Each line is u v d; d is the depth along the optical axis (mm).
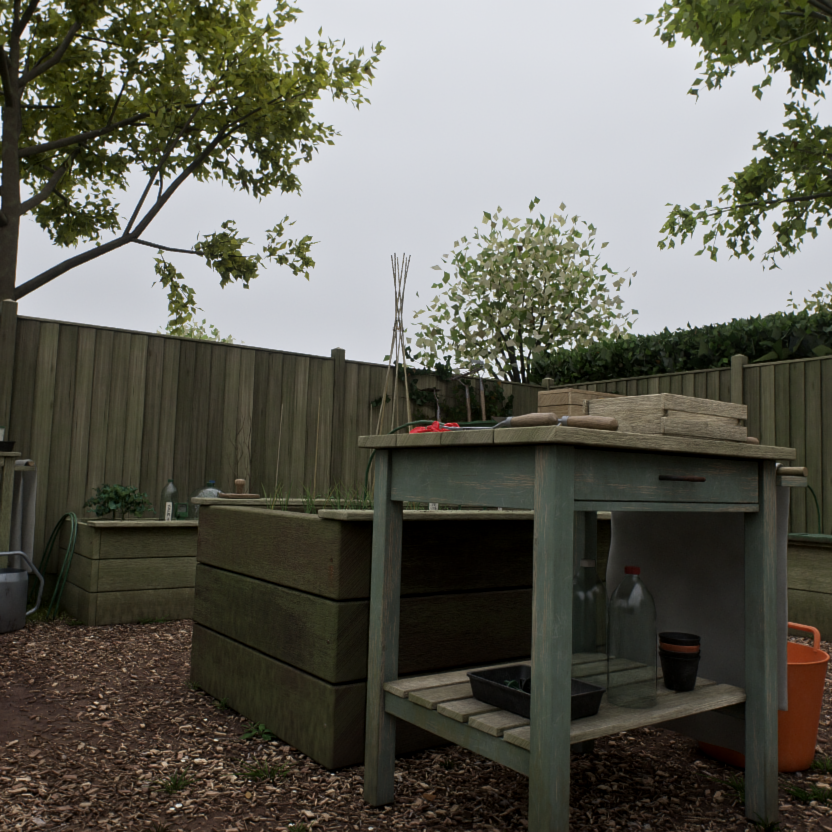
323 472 5195
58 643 3186
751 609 1712
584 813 1711
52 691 2496
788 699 1955
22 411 4149
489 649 2192
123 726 2164
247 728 2208
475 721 1459
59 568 4072
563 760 1308
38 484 4179
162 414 4591
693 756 2089
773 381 4890
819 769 1999
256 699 2224
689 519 1989
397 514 1753
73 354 4309
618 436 1387
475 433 1458
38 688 2527
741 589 1848
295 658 2057
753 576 1714
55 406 4251
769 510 1715
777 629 1829
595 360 6383
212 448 4756
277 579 2174
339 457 5253
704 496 1594
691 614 1959
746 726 1701
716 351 5571
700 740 1908
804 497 4681
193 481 4678
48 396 4226
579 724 1449
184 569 3818
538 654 1329
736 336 5316
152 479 4535
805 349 4978
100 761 1899
